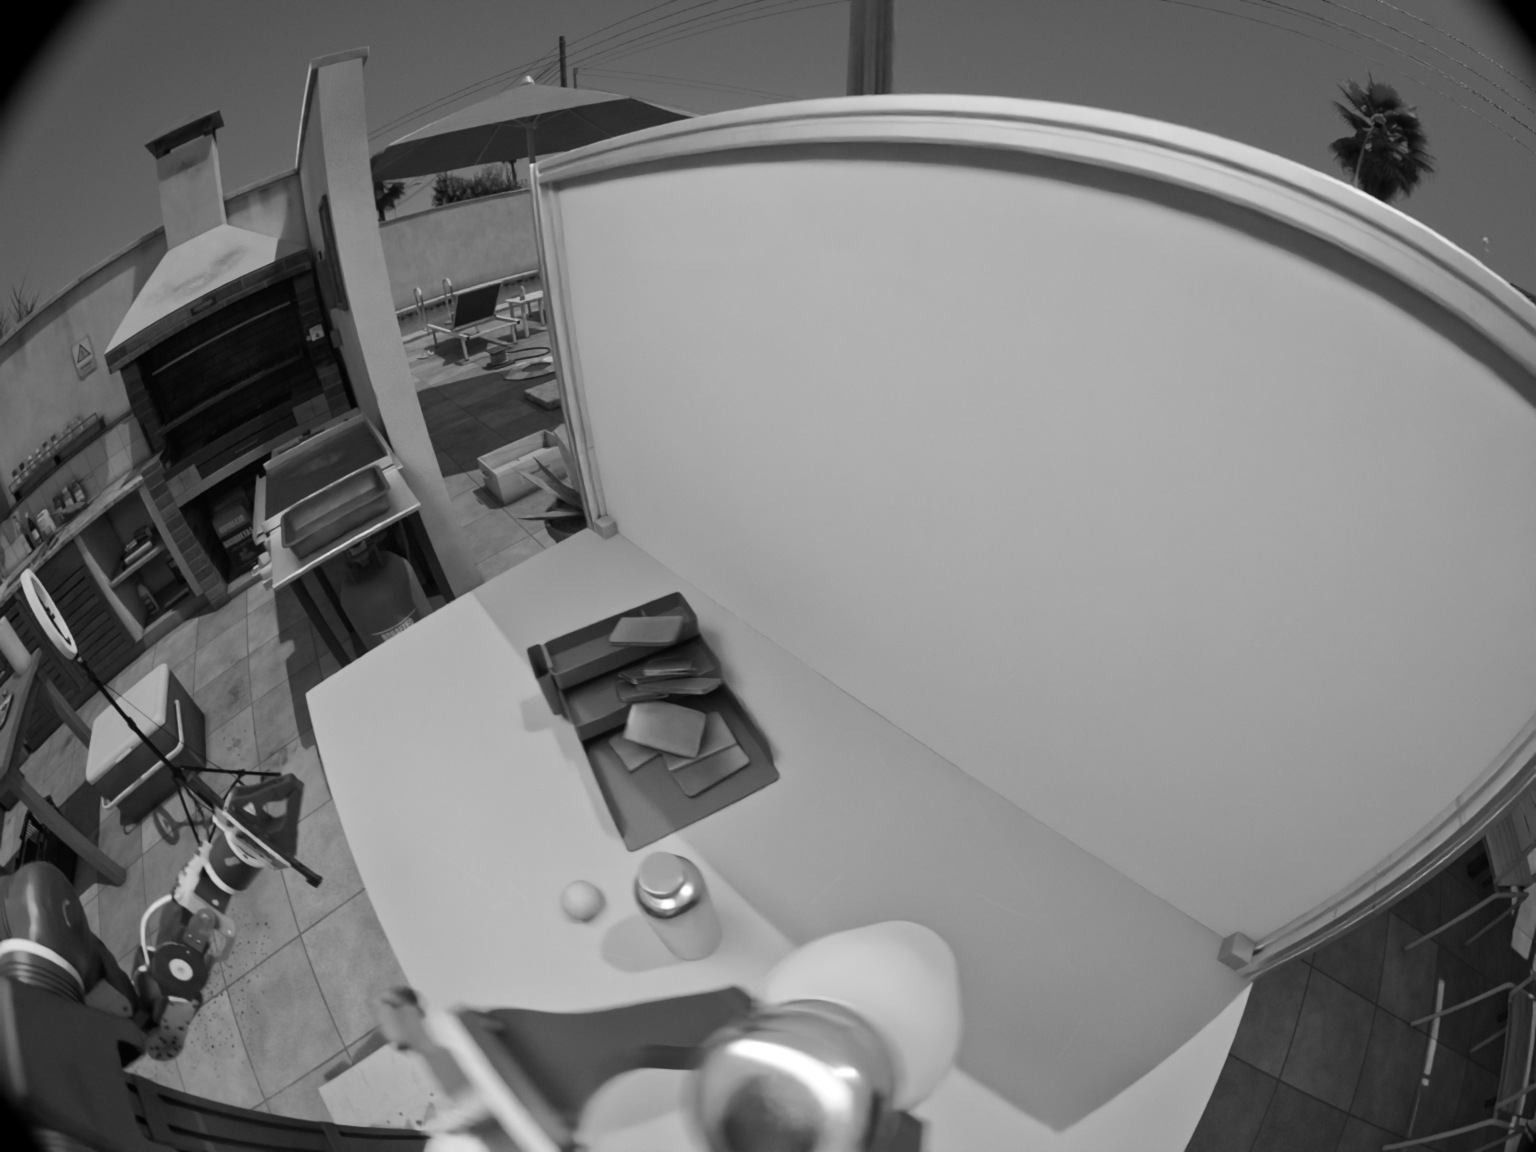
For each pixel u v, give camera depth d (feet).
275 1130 0.646
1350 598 0.963
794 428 2.198
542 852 2.132
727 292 2.052
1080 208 1.053
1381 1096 1.531
